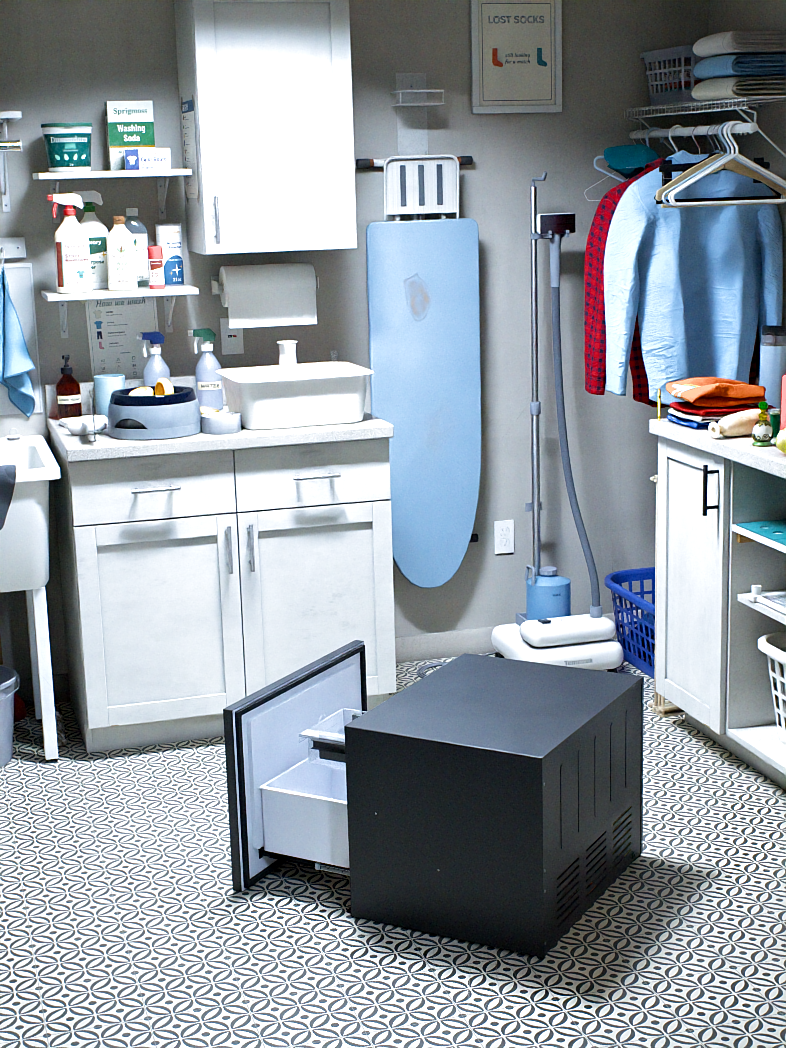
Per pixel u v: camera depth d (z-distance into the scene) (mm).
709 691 4458
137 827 4149
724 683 4378
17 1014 3238
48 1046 3115
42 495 4432
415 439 5233
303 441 4565
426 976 3344
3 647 5084
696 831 4028
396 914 3552
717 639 4366
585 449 5515
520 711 3576
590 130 5289
